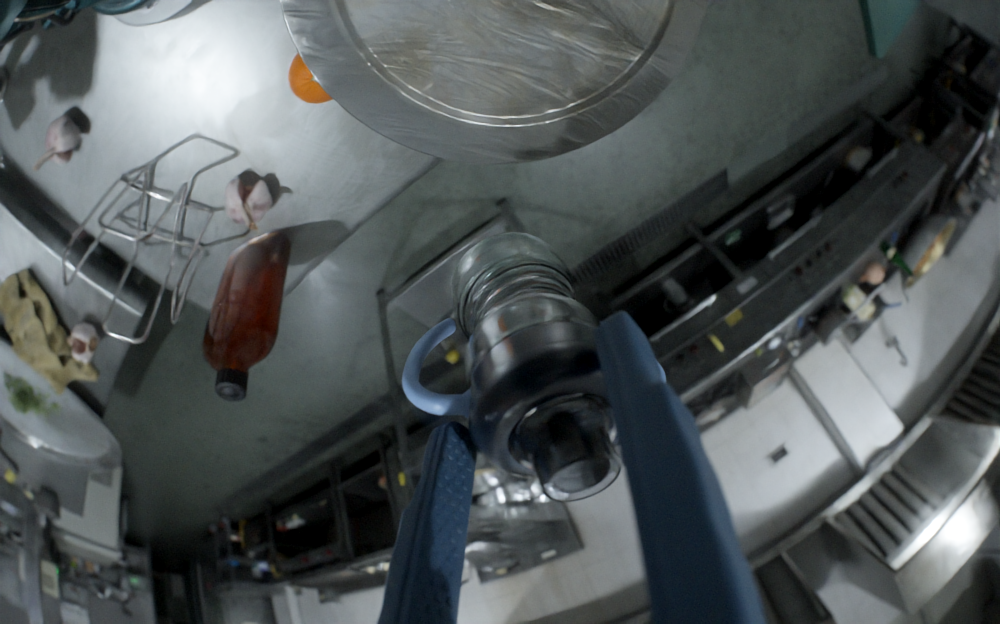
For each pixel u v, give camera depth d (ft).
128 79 0.598
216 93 0.829
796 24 3.862
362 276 4.948
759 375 5.167
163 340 4.147
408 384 0.433
